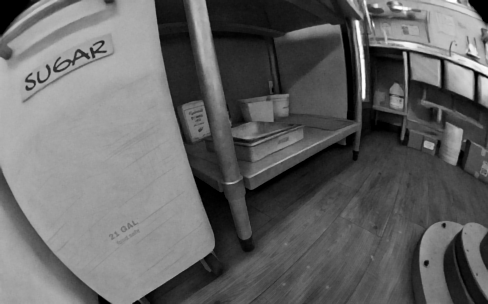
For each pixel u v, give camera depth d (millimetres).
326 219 562
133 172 209
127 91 155
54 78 71
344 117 916
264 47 937
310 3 327
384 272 351
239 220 425
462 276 154
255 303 376
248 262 480
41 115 81
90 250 193
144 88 169
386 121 1417
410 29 492
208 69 227
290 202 673
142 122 189
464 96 335
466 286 131
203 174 449
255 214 649
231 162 337
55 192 132
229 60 853
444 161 758
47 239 133
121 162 192
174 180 258
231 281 437
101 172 176
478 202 349
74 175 148
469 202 385
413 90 941
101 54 102
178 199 276
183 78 751
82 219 173
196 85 817
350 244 457
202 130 742
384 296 300
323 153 1031
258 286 413
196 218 316
